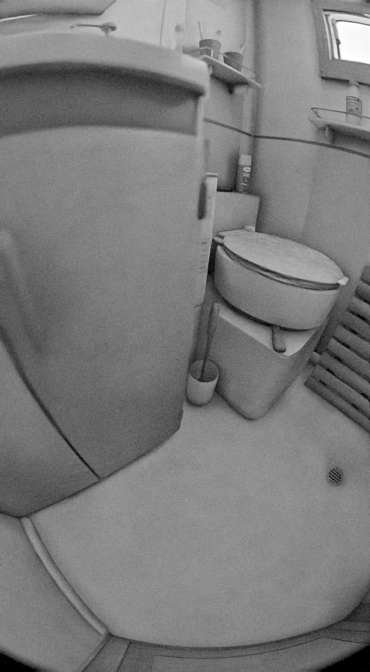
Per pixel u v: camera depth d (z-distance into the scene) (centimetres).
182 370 41.9
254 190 81.2
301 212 70.4
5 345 18.2
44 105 10.6
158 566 33.0
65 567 28.5
